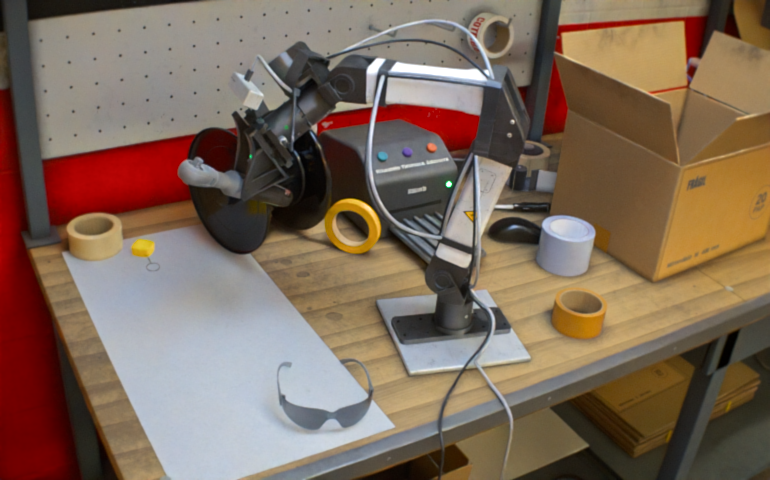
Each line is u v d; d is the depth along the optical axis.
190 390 1.298
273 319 1.477
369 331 1.467
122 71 1.614
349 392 1.321
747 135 1.538
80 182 1.699
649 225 1.634
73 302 1.480
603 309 1.480
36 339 1.810
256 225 1.591
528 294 1.598
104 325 1.426
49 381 1.875
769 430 2.264
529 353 1.437
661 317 1.554
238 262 1.632
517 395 1.337
